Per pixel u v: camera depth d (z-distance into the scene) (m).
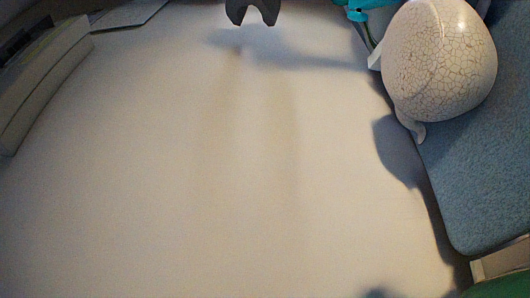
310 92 0.368
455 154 0.212
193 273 0.195
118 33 0.422
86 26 0.326
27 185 0.192
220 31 0.454
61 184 0.208
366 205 0.266
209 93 0.332
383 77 0.222
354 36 0.541
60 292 0.145
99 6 0.540
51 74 0.267
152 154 0.258
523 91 0.127
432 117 0.178
